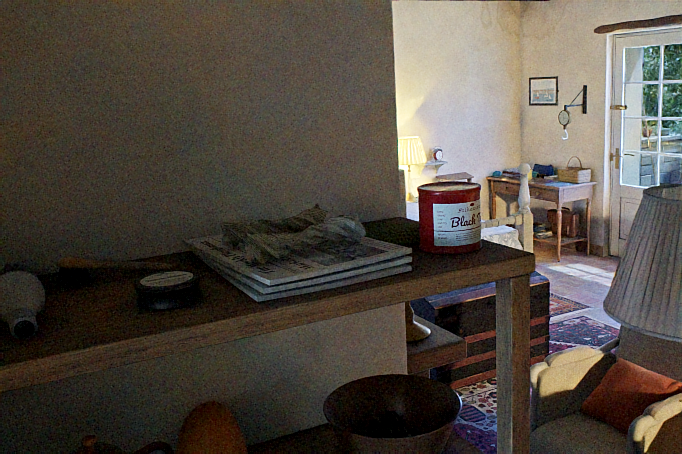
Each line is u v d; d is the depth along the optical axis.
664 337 1.233
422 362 1.371
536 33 7.089
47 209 0.957
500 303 0.940
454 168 7.201
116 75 0.970
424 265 0.891
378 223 1.119
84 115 0.959
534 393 2.848
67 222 0.972
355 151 1.167
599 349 2.953
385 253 0.869
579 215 6.926
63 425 1.016
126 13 0.963
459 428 3.587
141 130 0.999
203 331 0.718
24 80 0.917
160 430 1.087
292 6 1.073
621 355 2.932
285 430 1.193
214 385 1.118
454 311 3.901
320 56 1.109
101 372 1.029
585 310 5.243
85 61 0.948
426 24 6.760
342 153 1.156
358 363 1.240
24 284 0.737
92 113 0.964
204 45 1.020
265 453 1.132
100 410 1.038
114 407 1.047
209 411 0.980
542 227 7.104
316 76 1.111
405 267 0.860
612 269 6.287
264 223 0.963
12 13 0.898
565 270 6.345
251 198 1.094
